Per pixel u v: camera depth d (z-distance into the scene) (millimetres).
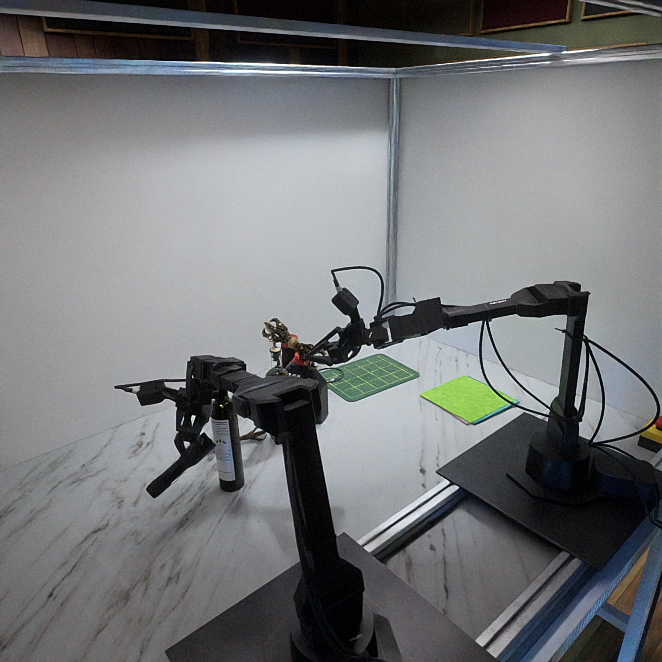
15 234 1206
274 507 1185
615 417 1486
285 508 1182
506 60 1461
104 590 991
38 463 1357
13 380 1294
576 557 982
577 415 1068
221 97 1429
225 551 1071
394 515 1097
